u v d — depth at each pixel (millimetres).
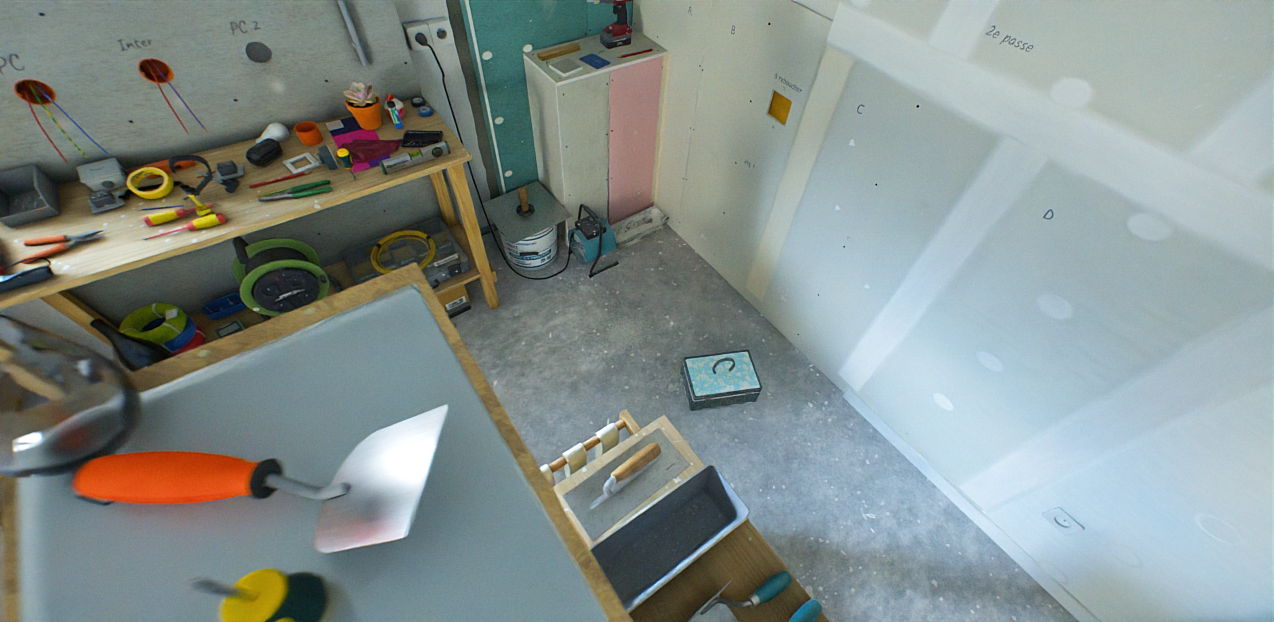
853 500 1942
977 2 1208
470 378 418
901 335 1821
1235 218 1027
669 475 1168
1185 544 1369
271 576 270
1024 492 1691
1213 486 1259
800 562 1793
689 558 994
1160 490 1357
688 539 1080
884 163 1581
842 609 1710
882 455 2064
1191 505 1316
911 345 1805
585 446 1225
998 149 1304
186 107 1570
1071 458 1509
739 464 2004
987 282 1479
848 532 1867
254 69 1603
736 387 2076
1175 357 1202
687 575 1040
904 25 1360
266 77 1633
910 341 1800
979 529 1904
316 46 1655
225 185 1522
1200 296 1120
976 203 1406
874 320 1895
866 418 2158
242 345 424
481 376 419
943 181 1455
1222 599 1358
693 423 2103
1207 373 1169
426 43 1813
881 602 1730
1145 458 1351
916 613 1717
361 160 1669
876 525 1889
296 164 1652
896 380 1936
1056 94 1163
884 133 1538
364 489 323
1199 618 1427
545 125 2225
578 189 2420
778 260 2195
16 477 351
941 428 1858
